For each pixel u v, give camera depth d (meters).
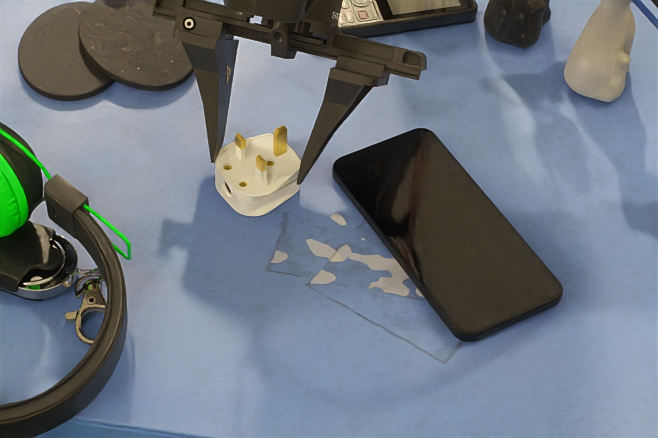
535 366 0.906
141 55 1.048
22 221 0.905
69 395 0.841
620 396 0.895
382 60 0.944
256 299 0.929
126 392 0.882
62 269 0.922
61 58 1.048
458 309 0.917
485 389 0.894
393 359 0.905
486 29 1.086
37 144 1.004
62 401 0.839
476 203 0.975
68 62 1.046
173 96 1.038
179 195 0.981
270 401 0.882
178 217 0.969
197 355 0.901
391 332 0.918
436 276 0.934
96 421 0.869
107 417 0.870
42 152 0.999
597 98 1.048
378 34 1.082
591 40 1.027
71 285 0.930
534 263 0.943
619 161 1.017
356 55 0.947
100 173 0.990
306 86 1.050
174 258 0.947
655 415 0.888
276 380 0.892
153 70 1.040
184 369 0.894
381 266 0.950
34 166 0.898
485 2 1.114
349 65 0.940
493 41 1.087
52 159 0.996
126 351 0.900
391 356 0.906
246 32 0.956
